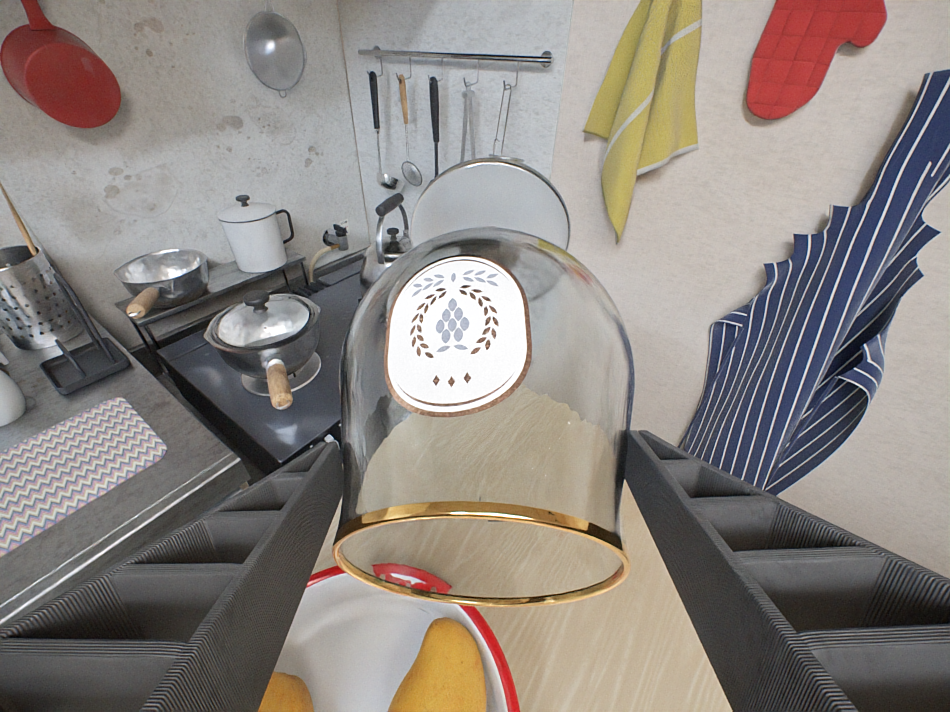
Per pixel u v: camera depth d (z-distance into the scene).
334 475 0.094
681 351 0.913
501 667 0.302
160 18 0.758
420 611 0.383
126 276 0.841
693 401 0.955
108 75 0.670
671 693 0.340
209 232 0.978
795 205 0.665
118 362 0.655
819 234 0.631
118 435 0.553
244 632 0.057
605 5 0.687
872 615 0.058
